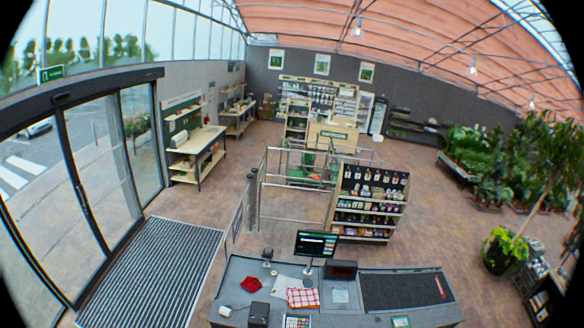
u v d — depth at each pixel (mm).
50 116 1305
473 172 5471
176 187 4437
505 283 2420
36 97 1032
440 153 7058
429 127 9372
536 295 1642
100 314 1679
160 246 2957
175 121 4211
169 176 4297
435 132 9345
